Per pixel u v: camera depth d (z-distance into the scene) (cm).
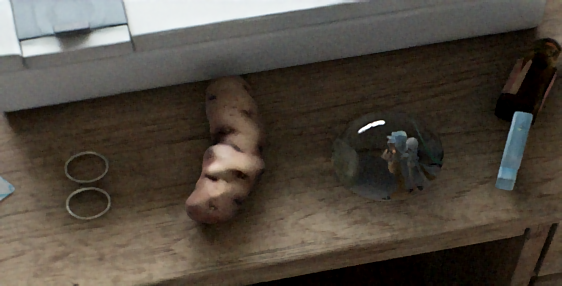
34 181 85.0
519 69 87.2
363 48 89.5
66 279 80.7
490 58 91.4
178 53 84.8
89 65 83.9
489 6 87.7
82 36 82.3
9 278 80.8
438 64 91.1
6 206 83.9
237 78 85.7
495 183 85.2
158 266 81.3
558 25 93.2
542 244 97.4
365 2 83.9
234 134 83.2
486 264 112.5
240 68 88.4
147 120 88.0
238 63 87.7
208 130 87.5
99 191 84.6
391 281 162.3
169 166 85.8
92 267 81.3
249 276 82.9
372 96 89.3
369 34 87.8
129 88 87.8
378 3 84.3
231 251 82.0
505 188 82.7
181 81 88.4
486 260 112.1
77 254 81.8
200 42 84.6
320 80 90.1
